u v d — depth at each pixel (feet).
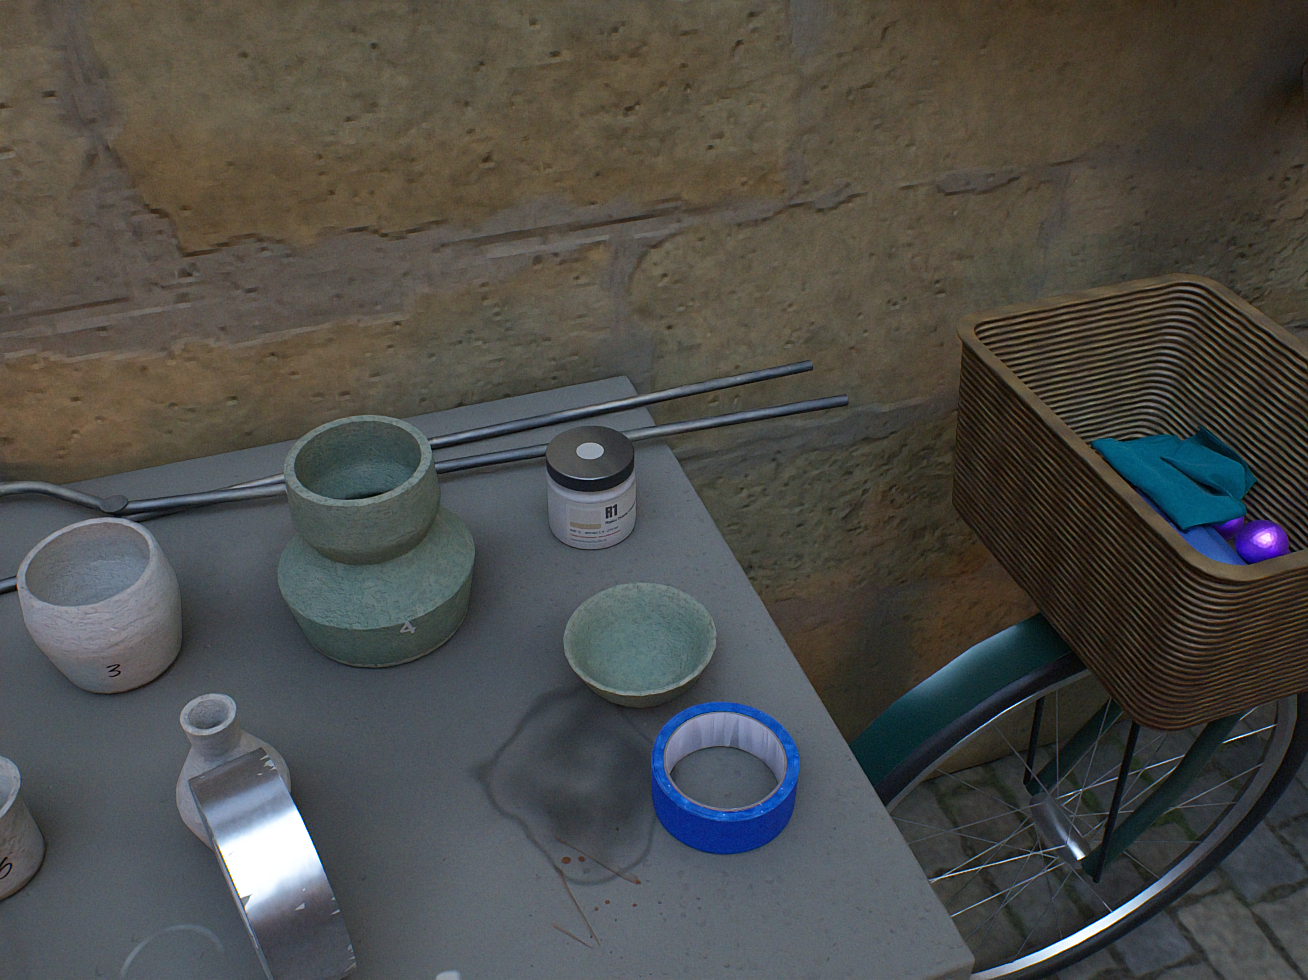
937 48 3.606
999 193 4.021
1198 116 4.107
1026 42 3.698
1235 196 4.387
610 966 2.359
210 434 3.550
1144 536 3.000
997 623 5.508
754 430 4.287
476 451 3.606
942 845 5.819
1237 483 3.696
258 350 3.445
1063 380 3.890
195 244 3.201
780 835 2.591
